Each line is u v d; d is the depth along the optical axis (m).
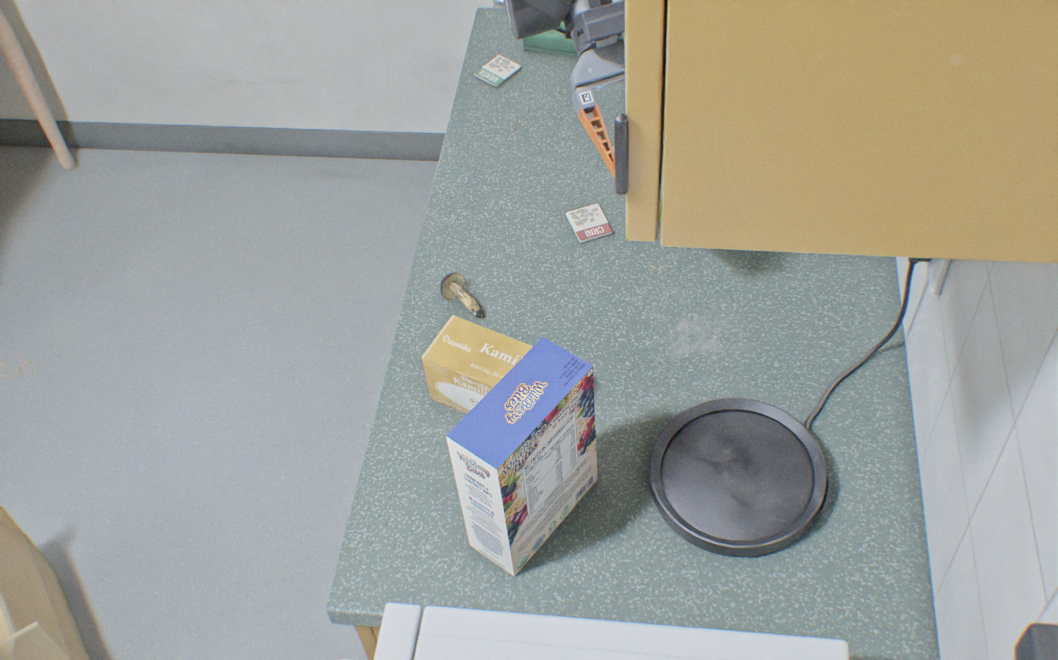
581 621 0.874
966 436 1.009
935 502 1.113
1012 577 0.854
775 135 0.606
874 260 1.385
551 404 1.031
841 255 1.393
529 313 1.364
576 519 1.182
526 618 0.878
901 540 1.144
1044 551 0.785
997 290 0.934
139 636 2.102
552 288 1.387
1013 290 0.890
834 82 0.576
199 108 2.847
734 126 0.605
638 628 0.868
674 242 0.678
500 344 1.234
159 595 2.153
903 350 1.296
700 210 0.655
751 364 1.296
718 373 1.290
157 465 2.342
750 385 1.277
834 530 1.156
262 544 2.210
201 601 2.140
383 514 1.199
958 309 1.061
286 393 2.441
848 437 1.226
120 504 2.288
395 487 1.219
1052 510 0.773
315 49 2.661
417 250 1.442
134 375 2.498
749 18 0.552
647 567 1.142
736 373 1.289
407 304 1.384
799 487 1.169
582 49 1.287
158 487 2.308
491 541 1.120
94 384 2.488
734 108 0.596
